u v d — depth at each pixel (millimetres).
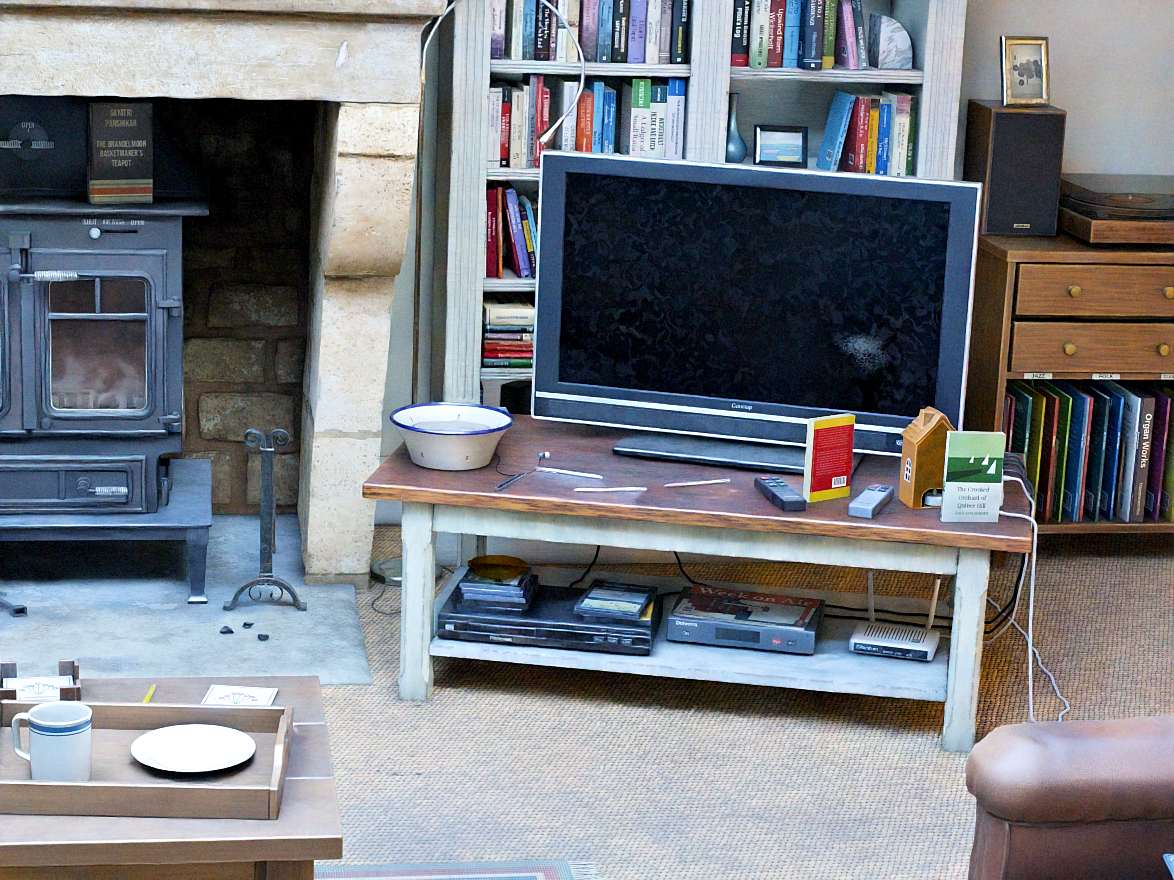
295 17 4607
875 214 4764
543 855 4061
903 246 4764
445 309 5543
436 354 5752
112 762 3200
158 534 5176
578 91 5344
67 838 2970
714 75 5484
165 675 4789
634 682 4917
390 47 4671
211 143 5670
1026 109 5697
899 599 5144
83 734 3099
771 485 4640
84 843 2964
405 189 4782
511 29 5440
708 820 4236
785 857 4094
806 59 5497
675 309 4917
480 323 5543
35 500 5168
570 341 4992
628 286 4932
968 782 3032
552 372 5014
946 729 4599
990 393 5707
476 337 5550
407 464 4781
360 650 5000
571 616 4759
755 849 4122
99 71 4592
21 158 5166
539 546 5677
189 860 2992
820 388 4876
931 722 4760
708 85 5491
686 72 5478
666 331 4933
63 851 2962
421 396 5915
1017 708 4857
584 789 4352
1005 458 5031
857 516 4539
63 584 5322
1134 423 5769
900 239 4762
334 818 3069
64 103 5187
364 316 5106
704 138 5520
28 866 2961
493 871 3978
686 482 4704
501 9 5394
